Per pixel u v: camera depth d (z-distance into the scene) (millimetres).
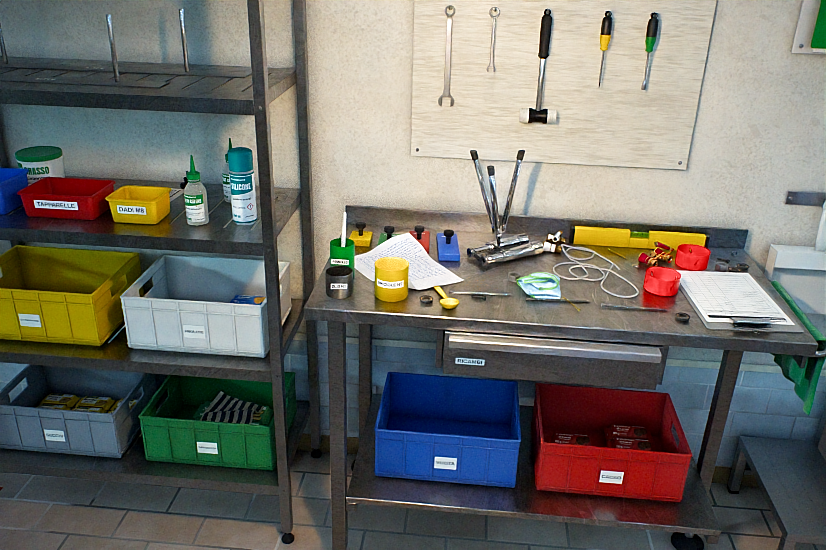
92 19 2161
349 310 1800
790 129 2109
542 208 2273
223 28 2138
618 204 2246
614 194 2234
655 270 1983
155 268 2279
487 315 1797
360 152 2253
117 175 2357
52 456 2328
